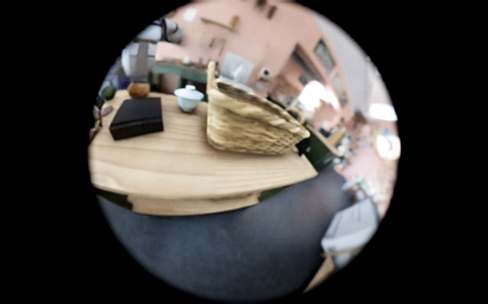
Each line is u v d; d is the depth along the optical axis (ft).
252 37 3.330
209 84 0.479
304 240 2.509
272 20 2.524
